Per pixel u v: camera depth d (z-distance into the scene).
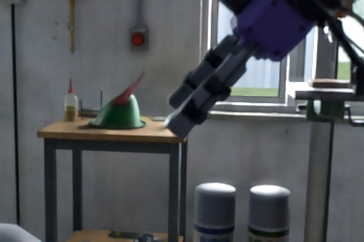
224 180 2.905
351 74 0.441
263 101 2.880
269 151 2.861
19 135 2.958
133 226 2.986
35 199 3.007
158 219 2.968
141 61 2.842
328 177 2.292
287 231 0.875
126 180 2.949
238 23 0.396
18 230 0.880
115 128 2.294
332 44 2.183
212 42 2.854
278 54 0.400
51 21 2.848
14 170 2.991
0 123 2.956
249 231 0.884
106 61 2.857
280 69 2.849
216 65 0.462
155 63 2.838
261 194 0.862
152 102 2.871
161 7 2.791
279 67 2.849
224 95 0.414
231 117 2.825
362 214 2.874
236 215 2.930
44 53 2.877
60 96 2.906
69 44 2.859
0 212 3.036
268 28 0.392
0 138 2.969
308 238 2.318
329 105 2.048
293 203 2.894
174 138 2.176
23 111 2.935
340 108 2.047
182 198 2.648
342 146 2.827
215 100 0.422
